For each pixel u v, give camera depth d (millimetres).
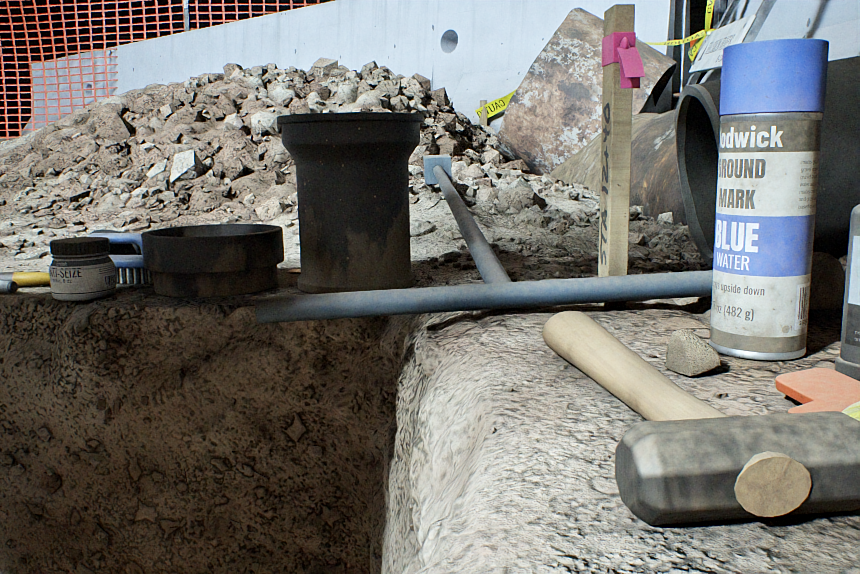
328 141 1028
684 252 1420
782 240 520
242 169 2062
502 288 696
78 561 1091
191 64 5230
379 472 910
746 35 2261
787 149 509
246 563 1028
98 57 5887
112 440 1035
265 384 985
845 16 2323
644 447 297
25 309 1081
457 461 459
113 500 1058
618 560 282
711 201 1295
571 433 409
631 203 1934
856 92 1031
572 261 1309
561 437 403
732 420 312
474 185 1988
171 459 1029
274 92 2580
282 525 1009
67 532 1097
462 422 478
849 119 1020
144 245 1097
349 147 1032
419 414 570
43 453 1084
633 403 400
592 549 290
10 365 1070
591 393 474
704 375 508
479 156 2760
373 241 1075
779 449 298
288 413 991
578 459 374
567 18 2645
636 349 575
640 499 295
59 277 1059
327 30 4326
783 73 500
